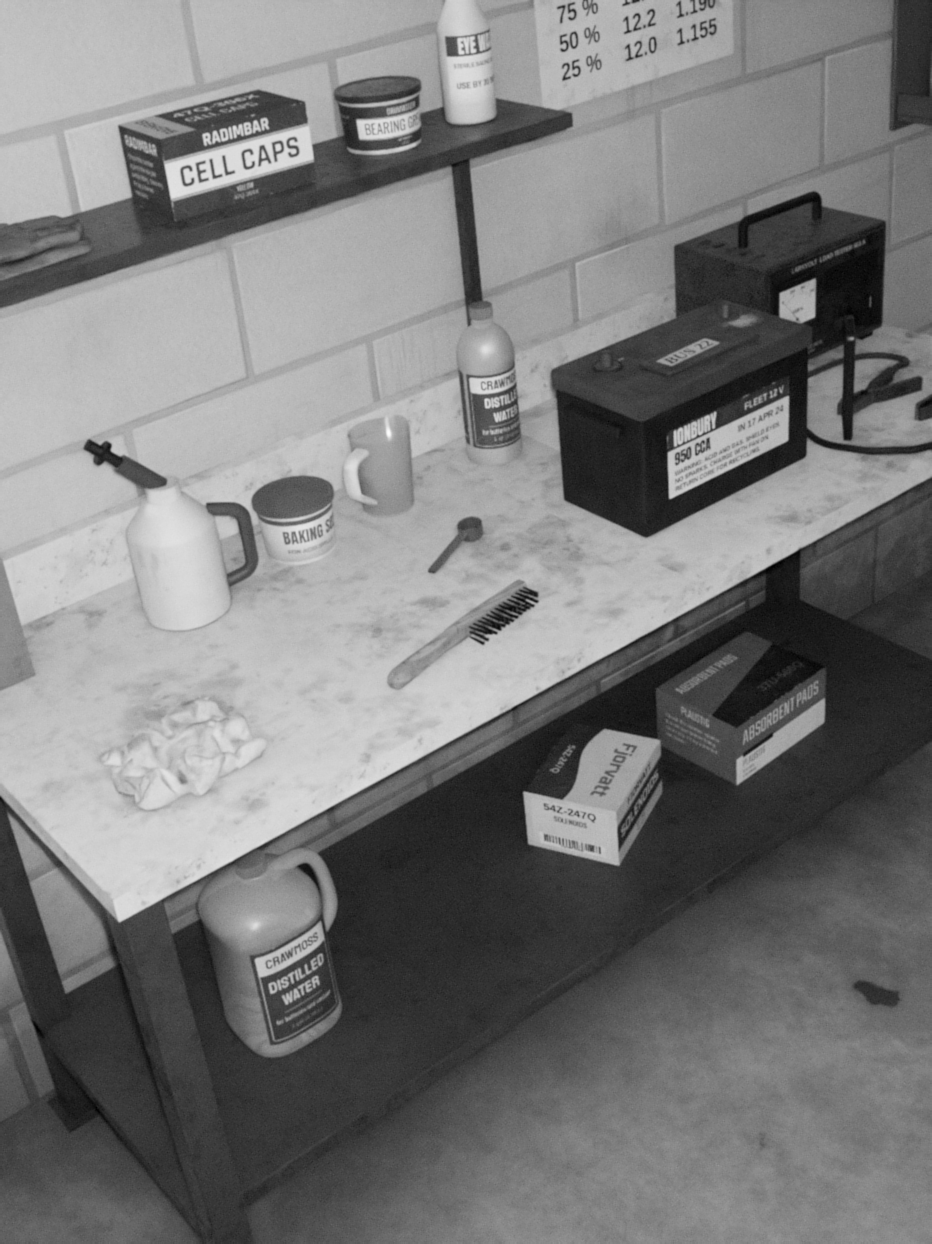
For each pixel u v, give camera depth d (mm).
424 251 2307
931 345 2578
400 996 2280
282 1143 2068
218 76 1995
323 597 2059
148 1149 2080
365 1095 2126
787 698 2638
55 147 1895
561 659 1878
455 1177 2236
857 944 2555
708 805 2586
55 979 2267
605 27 2361
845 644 2955
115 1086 2182
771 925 2613
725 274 2457
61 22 1843
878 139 2868
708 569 2024
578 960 2308
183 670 1938
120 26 1890
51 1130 2381
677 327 2203
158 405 2117
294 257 2168
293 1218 2201
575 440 2143
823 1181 2167
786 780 2622
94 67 1889
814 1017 2429
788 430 2215
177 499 1964
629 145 2485
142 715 1860
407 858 2546
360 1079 2151
